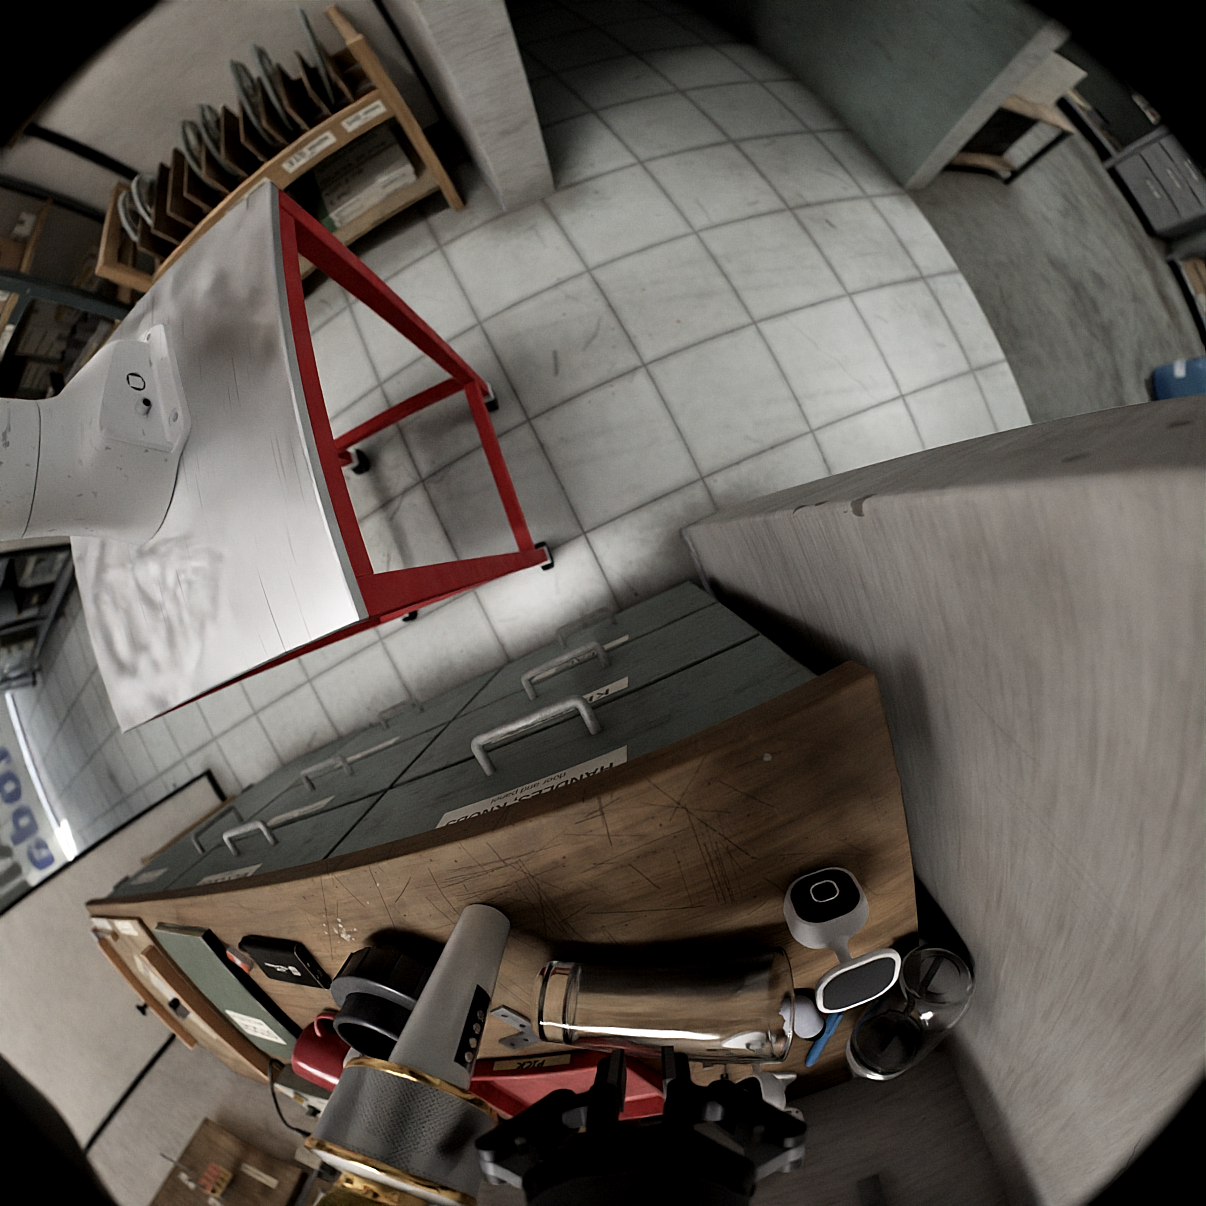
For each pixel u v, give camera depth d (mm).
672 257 953
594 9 670
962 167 724
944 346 921
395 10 274
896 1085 274
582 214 940
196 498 282
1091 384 845
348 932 297
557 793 276
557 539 1118
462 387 881
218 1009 395
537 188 889
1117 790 81
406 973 249
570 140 879
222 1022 385
